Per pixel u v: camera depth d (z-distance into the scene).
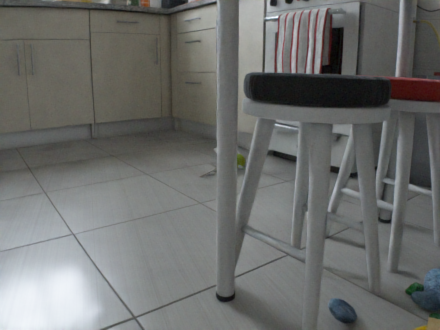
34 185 1.457
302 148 0.794
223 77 0.620
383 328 0.646
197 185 1.490
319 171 0.584
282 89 0.560
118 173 1.645
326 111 0.541
